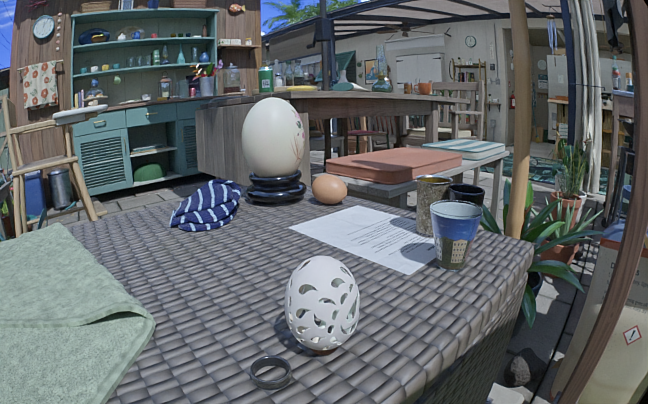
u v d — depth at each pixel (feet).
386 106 5.246
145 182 9.520
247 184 4.737
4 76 14.713
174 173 10.641
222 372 0.576
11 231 5.774
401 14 16.337
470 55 18.450
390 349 0.636
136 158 10.361
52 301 0.700
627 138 5.646
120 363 0.543
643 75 0.966
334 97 4.249
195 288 0.896
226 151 5.117
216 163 5.496
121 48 9.093
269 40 18.242
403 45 21.014
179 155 10.133
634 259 1.174
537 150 16.943
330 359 0.619
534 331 2.854
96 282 0.797
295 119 1.605
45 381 0.429
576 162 5.443
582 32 6.298
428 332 0.677
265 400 0.510
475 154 4.500
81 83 8.449
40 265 0.905
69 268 0.891
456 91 8.996
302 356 0.630
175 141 10.135
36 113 7.592
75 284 0.799
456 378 0.730
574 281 2.160
